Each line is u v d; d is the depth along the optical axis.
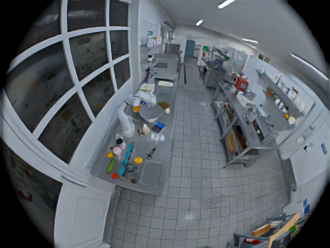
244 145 1.509
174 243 0.826
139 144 1.076
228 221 1.041
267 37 1.267
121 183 0.770
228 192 1.453
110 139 1.048
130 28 1.027
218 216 1.146
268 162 1.838
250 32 1.754
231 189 1.489
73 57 0.448
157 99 1.650
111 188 1.272
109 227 0.868
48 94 1.980
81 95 0.652
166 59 1.821
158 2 1.230
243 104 1.772
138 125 1.252
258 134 1.236
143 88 1.664
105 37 0.698
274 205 0.970
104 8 0.422
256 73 1.676
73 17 0.218
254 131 1.359
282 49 1.216
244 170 1.753
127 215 1.107
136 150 1.020
